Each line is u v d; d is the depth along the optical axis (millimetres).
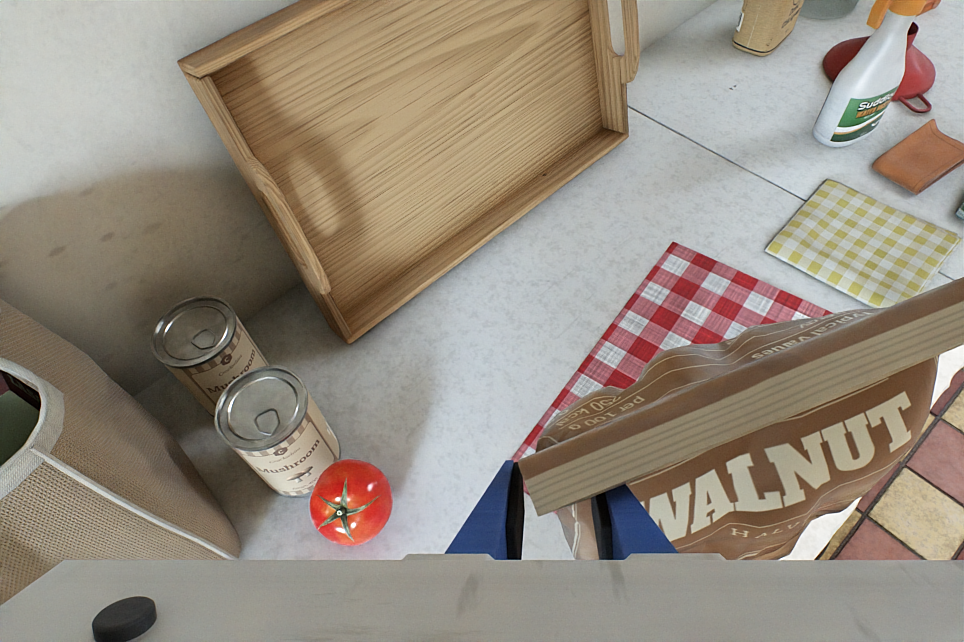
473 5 622
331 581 73
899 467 1323
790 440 158
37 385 341
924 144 753
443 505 557
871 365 122
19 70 415
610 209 751
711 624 61
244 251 637
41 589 75
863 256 677
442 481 570
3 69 409
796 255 678
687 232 721
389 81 598
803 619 61
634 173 784
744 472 161
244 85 515
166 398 642
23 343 402
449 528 545
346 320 667
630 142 817
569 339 648
